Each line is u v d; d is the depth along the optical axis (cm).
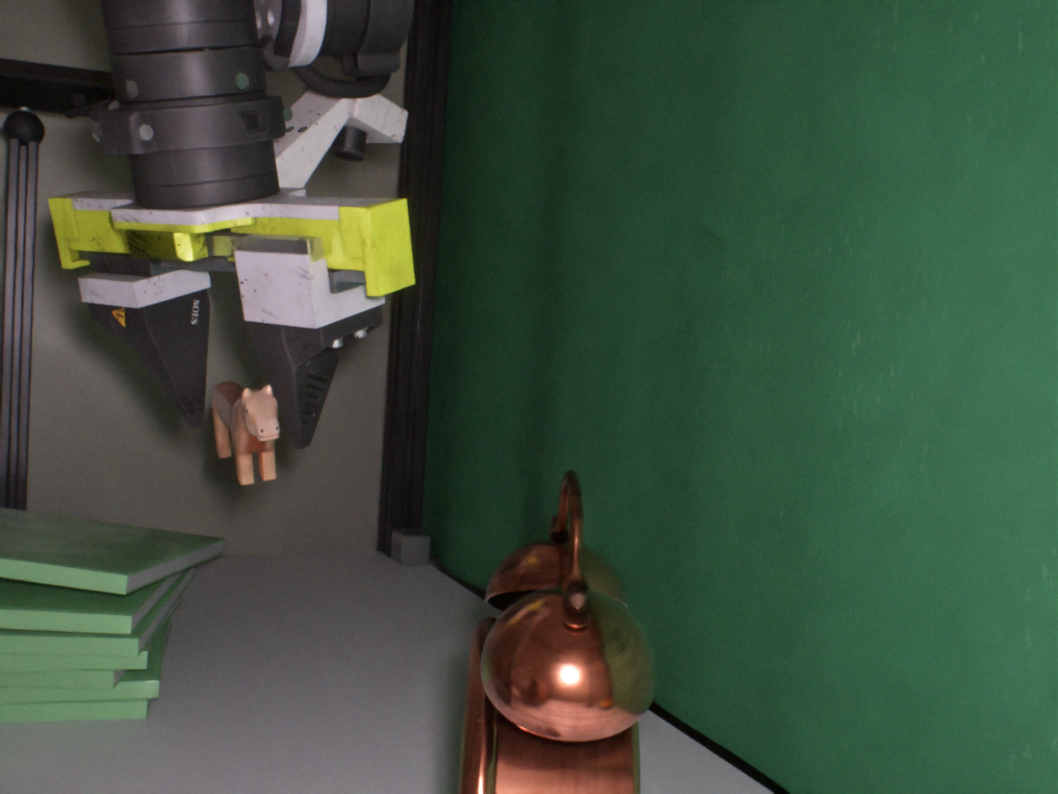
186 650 65.2
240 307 100.8
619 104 67.1
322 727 54.7
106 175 94.4
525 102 79.9
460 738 54.5
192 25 37.6
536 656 27.4
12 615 51.7
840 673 47.7
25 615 51.8
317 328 38.7
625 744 29.1
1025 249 39.7
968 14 42.4
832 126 49.3
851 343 47.7
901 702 44.5
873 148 46.8
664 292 62.2
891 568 45.2
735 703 54.9
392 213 37.6
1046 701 38.4
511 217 81.4
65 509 95.4
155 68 37.8
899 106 45.5
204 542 66.4
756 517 53.7
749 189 54.9
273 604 76.5
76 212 45.6
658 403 62.5
